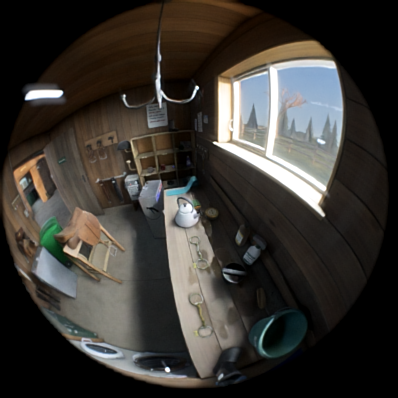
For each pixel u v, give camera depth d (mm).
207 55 635
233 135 990
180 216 860
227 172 999
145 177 2310
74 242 656
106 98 1231
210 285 519
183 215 848
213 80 782
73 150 1302
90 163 1772
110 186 2187
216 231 846
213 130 1104
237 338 230
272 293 407
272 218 540
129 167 1940
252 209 721
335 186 192
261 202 622
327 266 182
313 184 361
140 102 1505
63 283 531
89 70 331
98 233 1073
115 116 1495
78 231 765
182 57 669
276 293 399
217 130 1024
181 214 852
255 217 696
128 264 1360
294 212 393
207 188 1349
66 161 1323
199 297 463
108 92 1095
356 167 95
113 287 1006
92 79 513
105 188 2083
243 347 170
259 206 645
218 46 448
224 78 697
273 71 336
